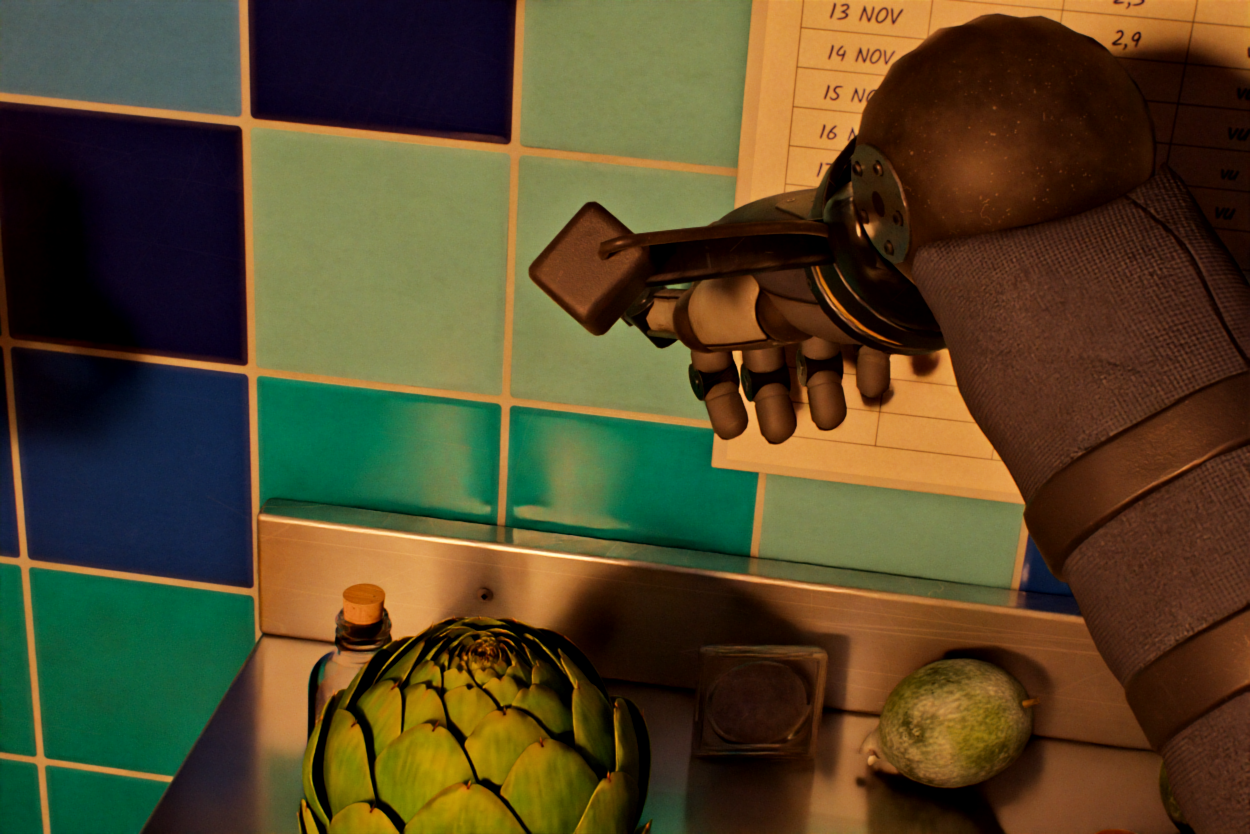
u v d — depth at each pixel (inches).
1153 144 18.66
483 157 30.16
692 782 30.48
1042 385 17.35
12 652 35.52
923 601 31.40
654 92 29.33
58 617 35.03
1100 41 27.82
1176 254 17.22
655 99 29.37
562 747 22.77
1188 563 16.29
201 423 32.91
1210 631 16.11
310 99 30.19
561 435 31.99
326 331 31.83
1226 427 16.43
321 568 32.83
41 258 32.04
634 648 32.57
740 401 27.57
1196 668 16.16
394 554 32.50
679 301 25.35
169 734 35.77
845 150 21.06
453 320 31.41
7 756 36.55
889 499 31.59
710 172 29.72
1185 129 28.17
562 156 29.97
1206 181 28.44
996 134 17.80
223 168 30.89
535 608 32.53
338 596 33.02
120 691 35.52
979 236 17.93
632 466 32.03
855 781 30.76
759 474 31.75
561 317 31.10
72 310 32.36
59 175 31.37
